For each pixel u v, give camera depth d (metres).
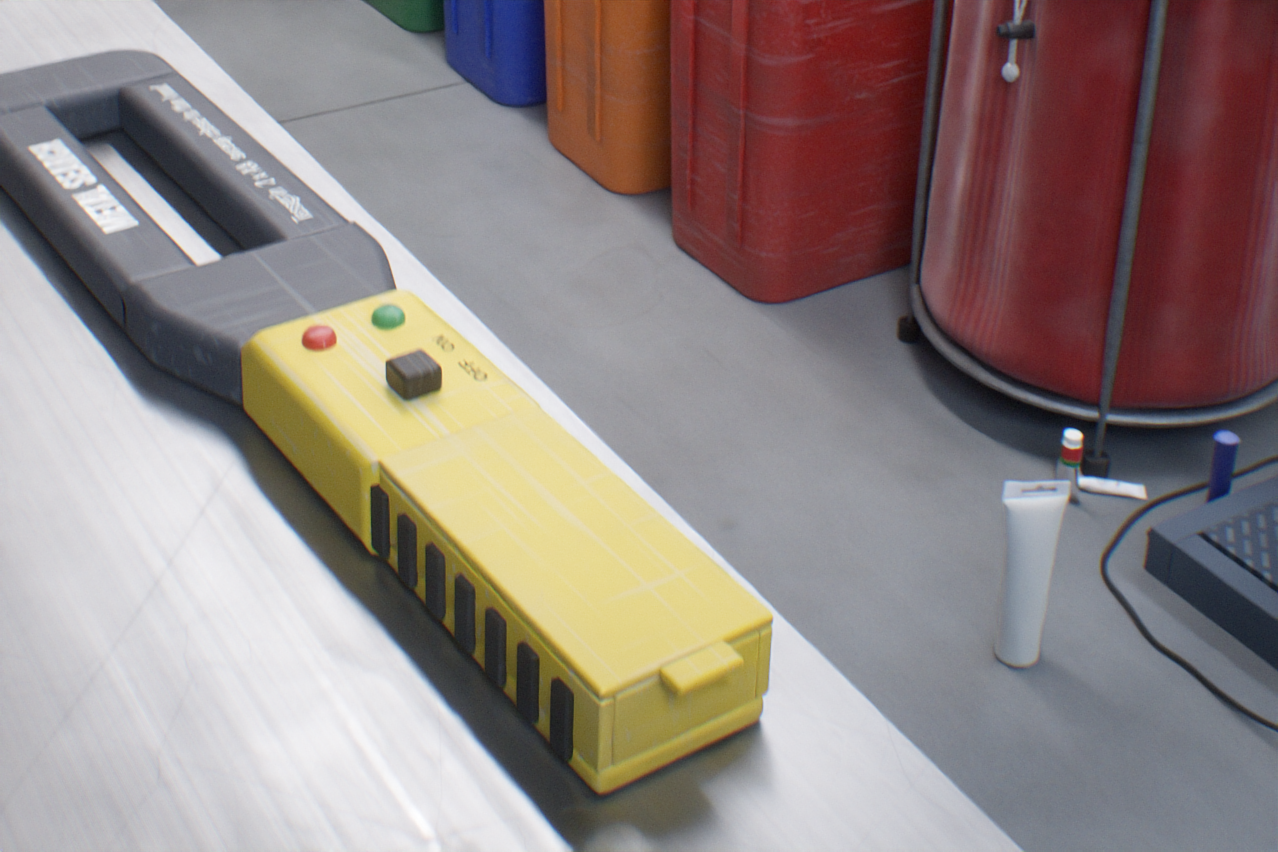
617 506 0.494
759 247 2.307
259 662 0.485
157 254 0.626
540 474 0.506
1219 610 1.822
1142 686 1.750
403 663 0.485
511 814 0.441
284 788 0.447
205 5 3.138
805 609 1.836
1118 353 1.986
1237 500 1.922
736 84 2.253
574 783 0.450
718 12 2.267
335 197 0.706
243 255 0.622
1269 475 2.043
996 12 1.996
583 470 0.508
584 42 2.558
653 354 2.230
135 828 0.435
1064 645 1.798
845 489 2.006
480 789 0.448
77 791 0.445
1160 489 2.017
